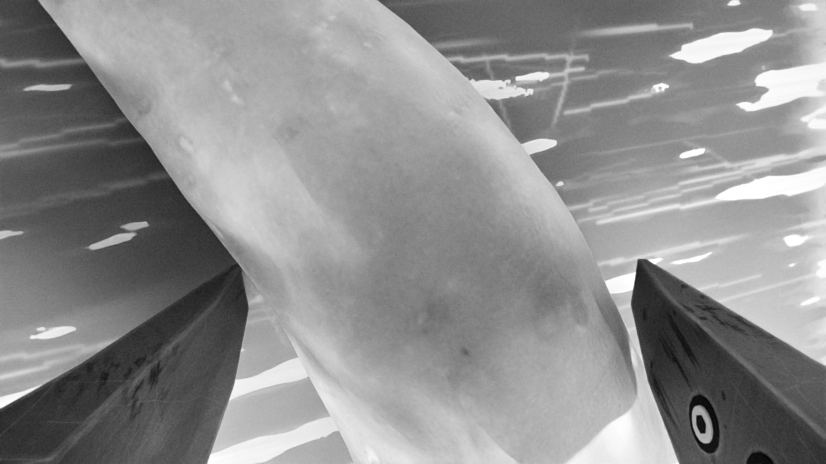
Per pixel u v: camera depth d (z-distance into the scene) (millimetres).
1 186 123
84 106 127
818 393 81
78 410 82
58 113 125
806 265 193
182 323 104
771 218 186
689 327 101
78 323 130
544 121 159
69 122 126
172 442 100
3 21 121
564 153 162
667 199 174
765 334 95
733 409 91
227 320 117
